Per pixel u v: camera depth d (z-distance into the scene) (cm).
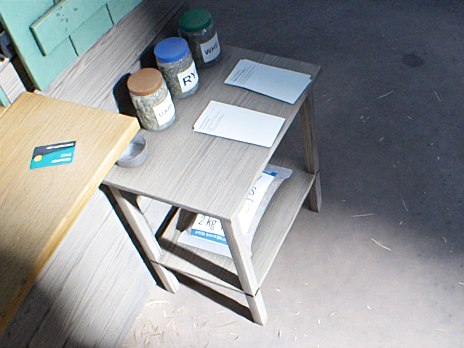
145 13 141.2
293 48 254.6
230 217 132.8
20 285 88.4
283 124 146.4
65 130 104.2
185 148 143.1
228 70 156.8
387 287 196.3
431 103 237.1
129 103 148.9
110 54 134.2
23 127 105.1
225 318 191.2
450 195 214.3
